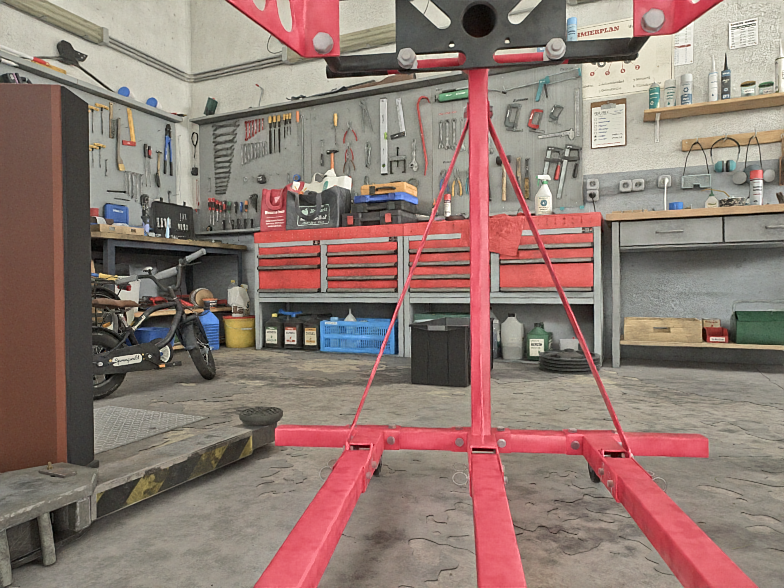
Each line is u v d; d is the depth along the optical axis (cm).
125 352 242.8
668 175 333.9
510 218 334.1
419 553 98.8
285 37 105.8
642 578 89.6
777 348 278.9
